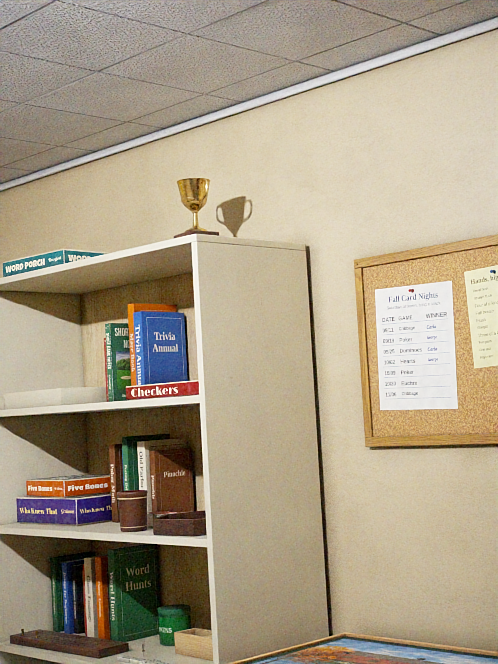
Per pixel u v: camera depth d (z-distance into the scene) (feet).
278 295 8.879
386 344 8.565
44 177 11.897
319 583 8.907
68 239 11.578
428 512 8.322
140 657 9.325
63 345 11.114
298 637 8.690
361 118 8.820
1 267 12.470
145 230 10.695
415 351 8.370
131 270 9.751
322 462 9.070
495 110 7.949
